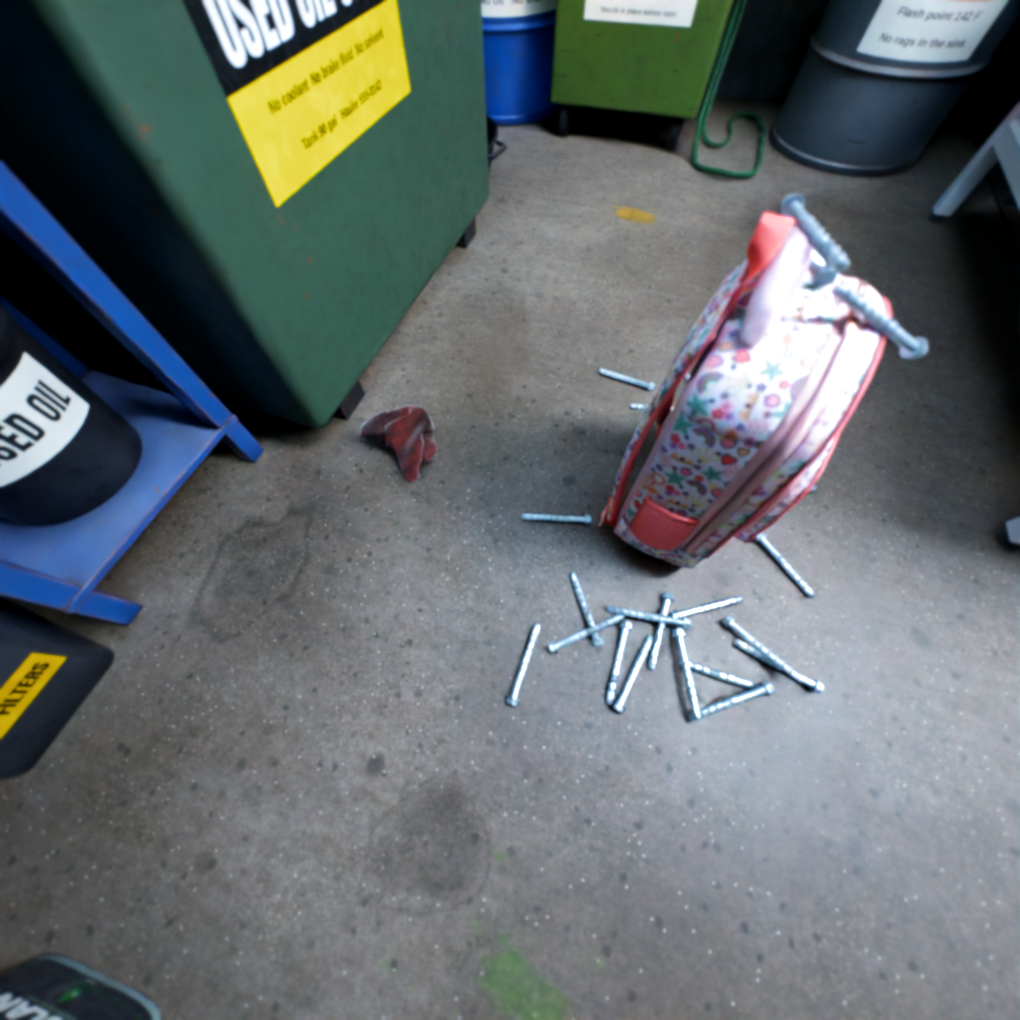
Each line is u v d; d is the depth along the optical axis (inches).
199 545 29.45
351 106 24.19
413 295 37.03
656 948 19.01
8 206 16.56
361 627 26.38
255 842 21.26
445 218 38.32
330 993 18.58
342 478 31.89
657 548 24.30
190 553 29.17
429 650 25.59
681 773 22.21
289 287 23.88
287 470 32.38
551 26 53.81
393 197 30.32
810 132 51.06
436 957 19.05
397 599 27.20
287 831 21.44
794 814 21.24
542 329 39.49
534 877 20.32
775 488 17.78
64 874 20.83
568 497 30.57
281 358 25.04
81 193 18.45
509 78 56.74
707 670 24.21
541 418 34.24
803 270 14.59
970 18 39.89
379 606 27.00
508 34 53.09
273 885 20.42
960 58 42.38
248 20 17.65
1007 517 28.89
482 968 18.84
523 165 55.18
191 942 19.51
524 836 21.09
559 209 49.69
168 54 15.45
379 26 24.38
